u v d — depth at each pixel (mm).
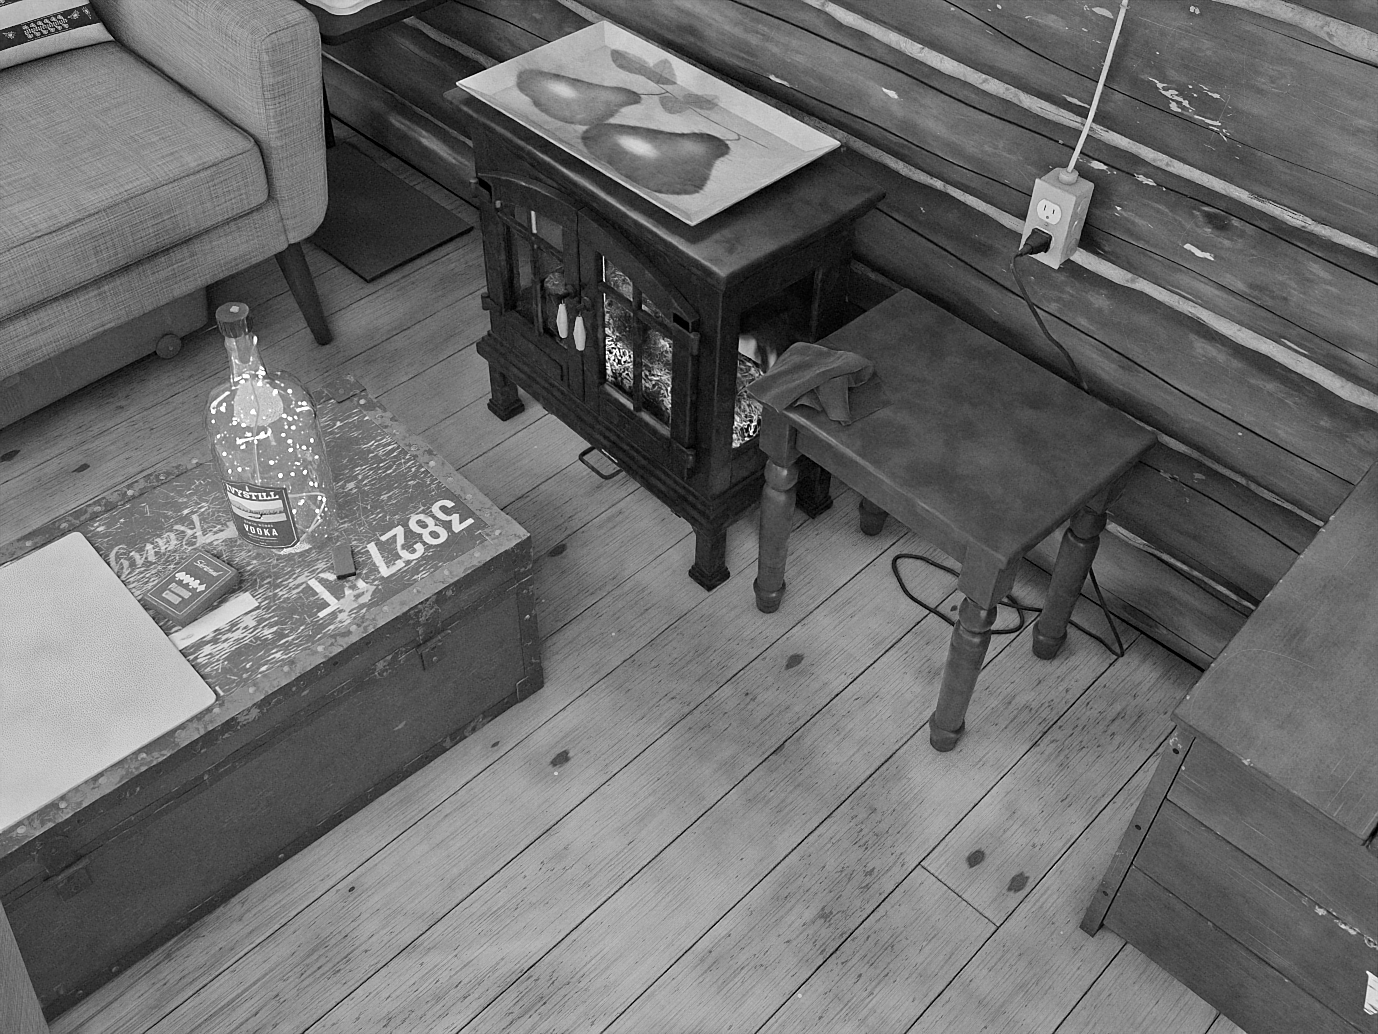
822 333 1927
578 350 2008
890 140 1883
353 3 2241
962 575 1645
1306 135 1460
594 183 1777
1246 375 1691
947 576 2120
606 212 1774
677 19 2053
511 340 2146
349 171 2845
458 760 1864
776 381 1748
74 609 1618
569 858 1764
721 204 1722
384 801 1816
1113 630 1915
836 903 1729
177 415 2332
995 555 1561
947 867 1769
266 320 2517
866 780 1863
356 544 1707
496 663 1836
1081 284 1804
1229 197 1614
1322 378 1640
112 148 2061
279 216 2232
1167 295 1739
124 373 2404
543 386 2164
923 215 1930
